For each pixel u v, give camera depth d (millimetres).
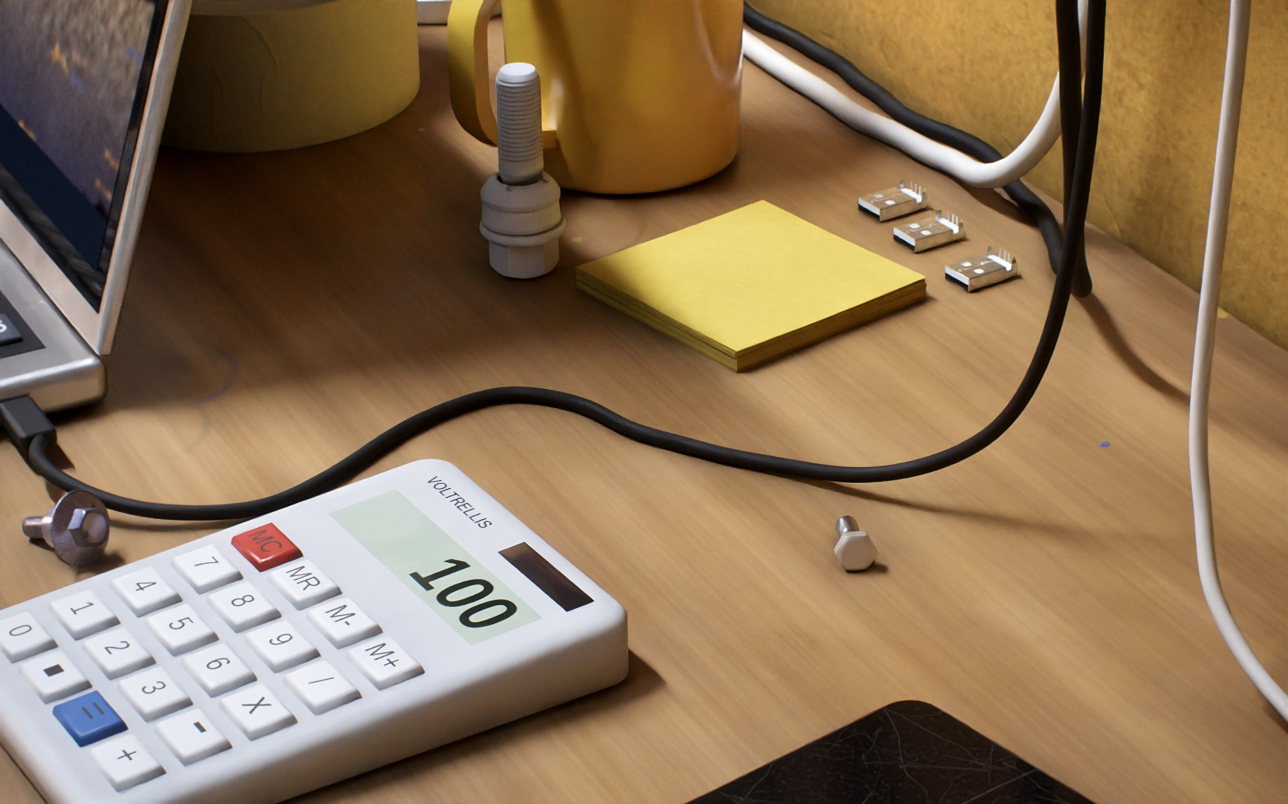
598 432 877
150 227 1006
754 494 845
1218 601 744
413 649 746
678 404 891
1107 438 869
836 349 921
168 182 1038
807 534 825
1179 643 774
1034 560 811
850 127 1070
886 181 1029
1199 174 944
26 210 938
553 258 970
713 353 914
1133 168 976
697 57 1002
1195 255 956
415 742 731
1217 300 730
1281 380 898
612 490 848
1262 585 797
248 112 1052
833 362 913
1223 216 719
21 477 859
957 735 723
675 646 777
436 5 1159
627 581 805
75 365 886
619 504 841
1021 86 1026
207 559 782
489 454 867
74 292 902
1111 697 753
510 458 865
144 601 767
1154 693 754
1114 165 986
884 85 1109
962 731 725
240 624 757
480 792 722
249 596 766
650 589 802
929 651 773
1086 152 760
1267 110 905
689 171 1020
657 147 1011
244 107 1051
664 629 784
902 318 938
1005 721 744
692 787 723
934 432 874
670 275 951
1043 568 807
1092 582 801
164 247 992
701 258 962
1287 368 905
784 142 1059
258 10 1039
